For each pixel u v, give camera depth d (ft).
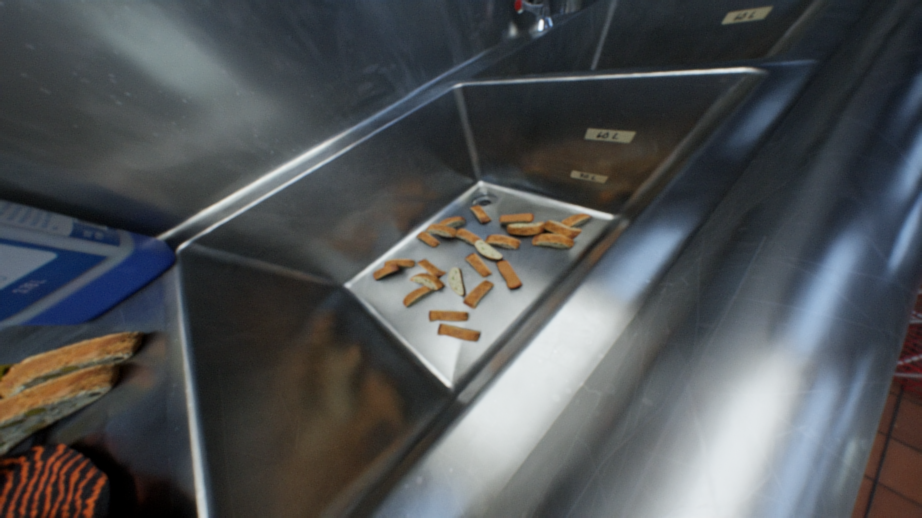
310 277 1.479
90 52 0.645
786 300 0.197
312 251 1.368
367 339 1.179
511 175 1.799
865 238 0.204
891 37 0.405
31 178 0.707
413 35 1.172
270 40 0.856
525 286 1.385
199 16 0.724
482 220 1.777
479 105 1.353
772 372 0.170
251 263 1.146
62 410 0.485
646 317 0.304
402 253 1.845
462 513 0.262
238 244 1.056
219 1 0.731
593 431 0.214
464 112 1.456
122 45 0.669
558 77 0.982
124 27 0.655
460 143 1.646
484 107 1.345
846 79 0.396
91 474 0.390
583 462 0.197
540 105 1.132
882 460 1.661
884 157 0.248
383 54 1.135
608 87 0.900
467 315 1.335
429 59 1.306
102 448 0.434
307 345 0.831
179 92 0.792
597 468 0.185
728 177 0.450
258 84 0.908
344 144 1.156
